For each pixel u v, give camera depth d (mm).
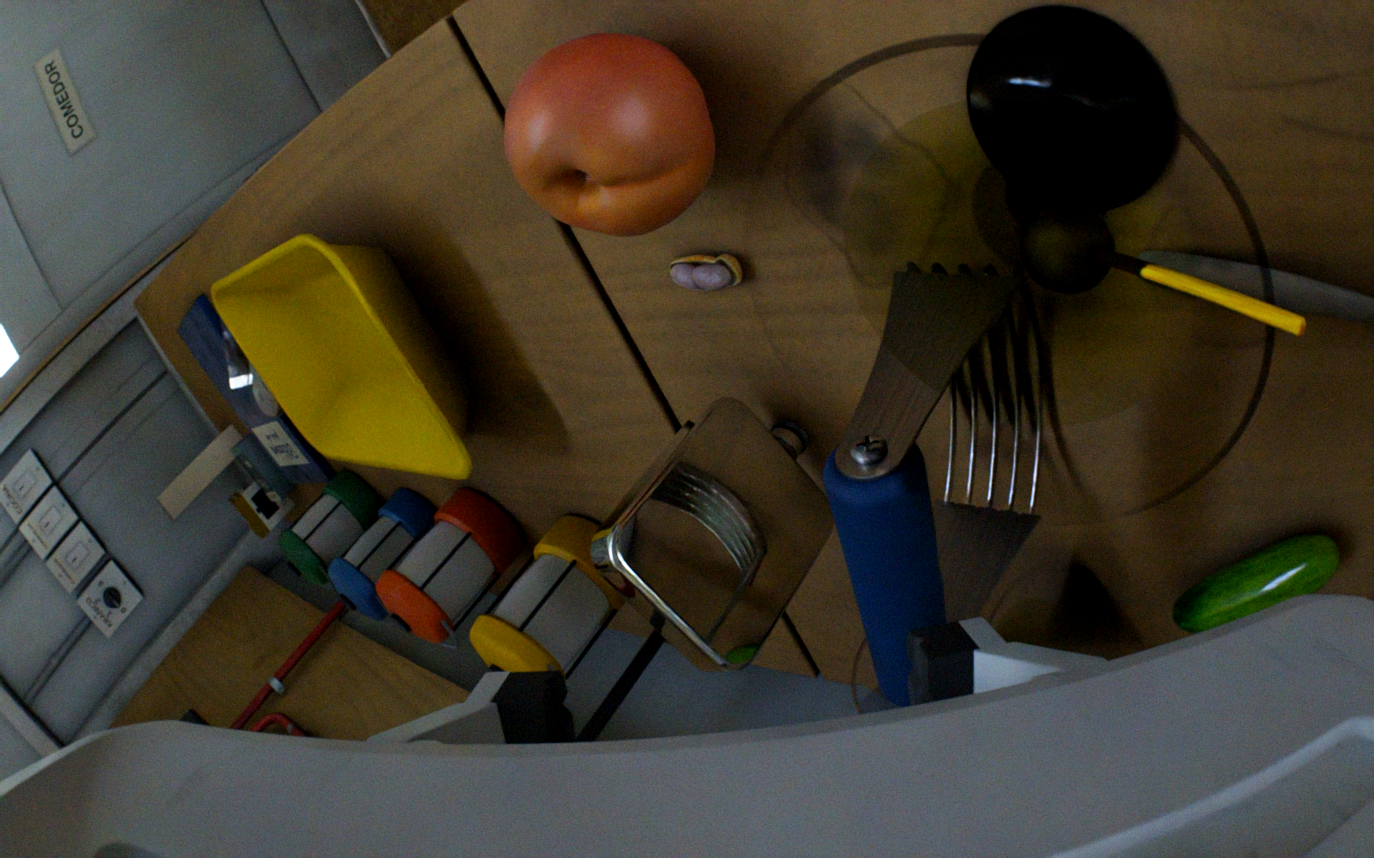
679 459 347
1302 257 195
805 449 398
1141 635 353
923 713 85
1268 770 51
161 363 1247
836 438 389
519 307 462
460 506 665
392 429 601
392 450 592
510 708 125
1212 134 194
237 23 1369
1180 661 79
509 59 337
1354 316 181
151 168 1258
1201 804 51
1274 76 166
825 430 389
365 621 1061
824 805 70
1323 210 179
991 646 119
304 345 658
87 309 1159
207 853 61
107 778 72
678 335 403
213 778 78
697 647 325
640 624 683
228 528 1347
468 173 406
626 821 71
